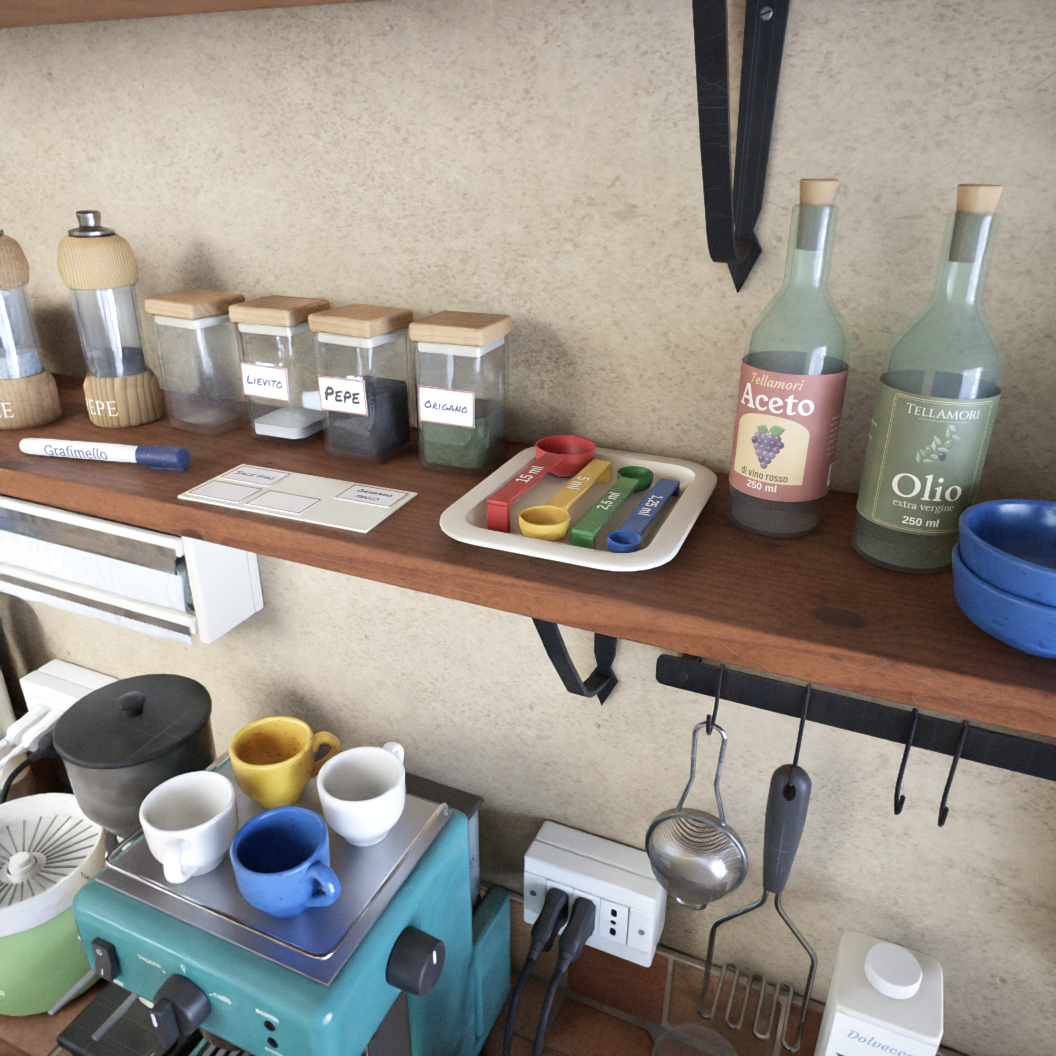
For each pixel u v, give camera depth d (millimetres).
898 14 440
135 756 664
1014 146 442
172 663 916
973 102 442
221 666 883
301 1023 497
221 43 607
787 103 477
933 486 415
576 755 729
